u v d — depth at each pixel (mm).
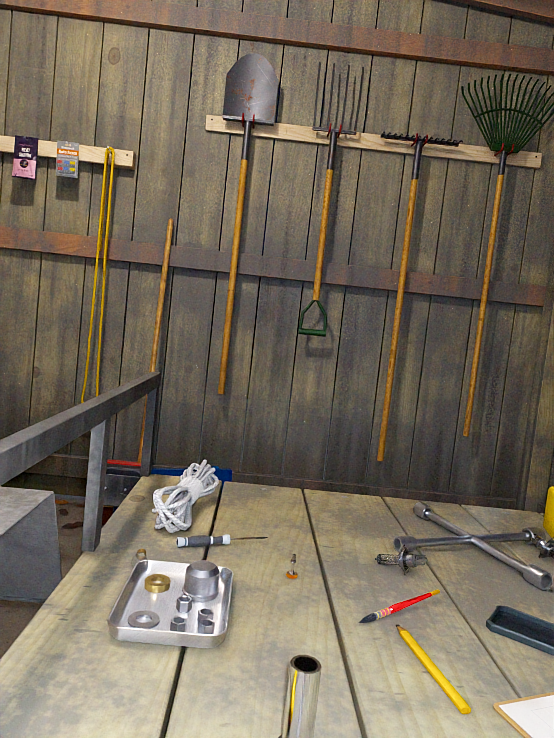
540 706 636
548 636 798
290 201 2442
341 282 2436
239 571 902
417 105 2423
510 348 2513
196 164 2422
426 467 2544
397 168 2442
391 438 2531
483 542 1090
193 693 601
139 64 2386
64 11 2328
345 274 2433
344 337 2492
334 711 597
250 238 2451
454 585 937
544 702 644
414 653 718
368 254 2467
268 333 2484
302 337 2488
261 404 2507
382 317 2489
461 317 2496
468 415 2459
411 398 2519
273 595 835
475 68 2417
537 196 2464
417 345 2502
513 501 2526
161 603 771
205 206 2436
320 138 2407
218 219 2442
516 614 849
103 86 2390
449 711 616
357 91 2414
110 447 2507
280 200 2441
